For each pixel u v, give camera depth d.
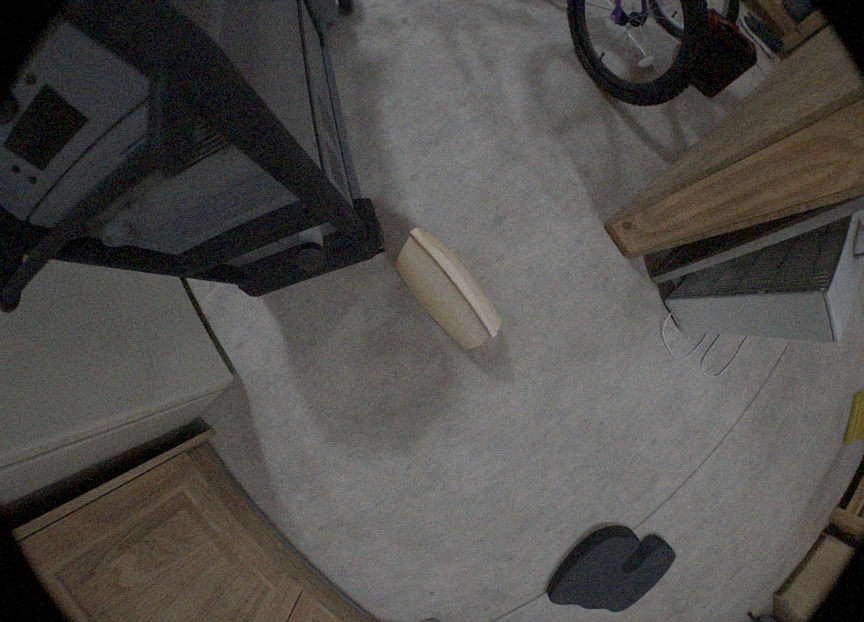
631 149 0.803
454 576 0.790
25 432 0.171
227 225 0.414
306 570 0.762
